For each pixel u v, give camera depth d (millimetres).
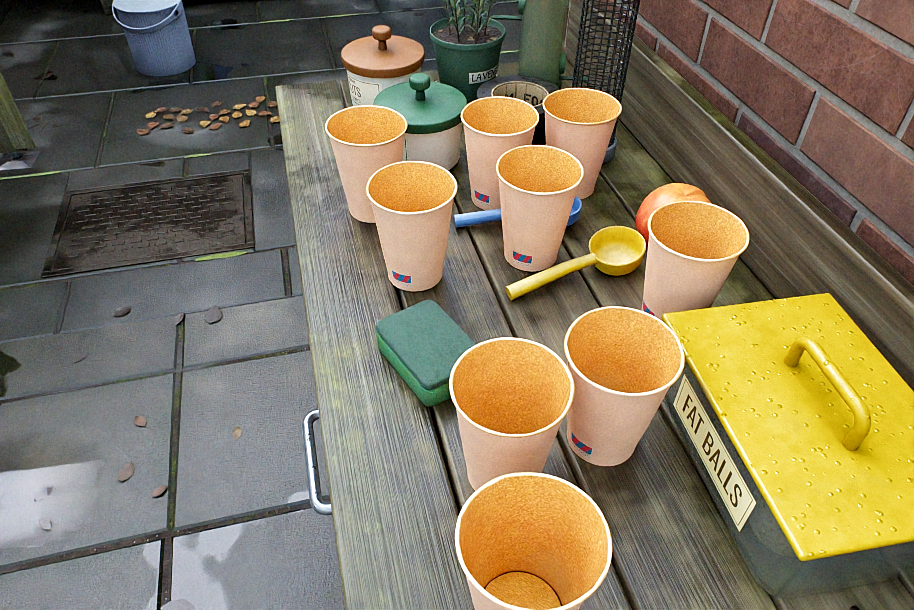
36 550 1367
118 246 2073
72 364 1725
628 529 524
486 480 514
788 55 751
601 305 712
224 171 2381
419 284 709
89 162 2414
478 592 390
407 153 851
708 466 537
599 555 408
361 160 734
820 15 697
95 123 2616
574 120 844
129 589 1310
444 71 999
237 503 1446
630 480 555
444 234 678
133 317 1850
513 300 711
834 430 493
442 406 608
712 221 650
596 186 868
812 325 571
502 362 527
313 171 884
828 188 726
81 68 2963
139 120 2634
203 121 2626
